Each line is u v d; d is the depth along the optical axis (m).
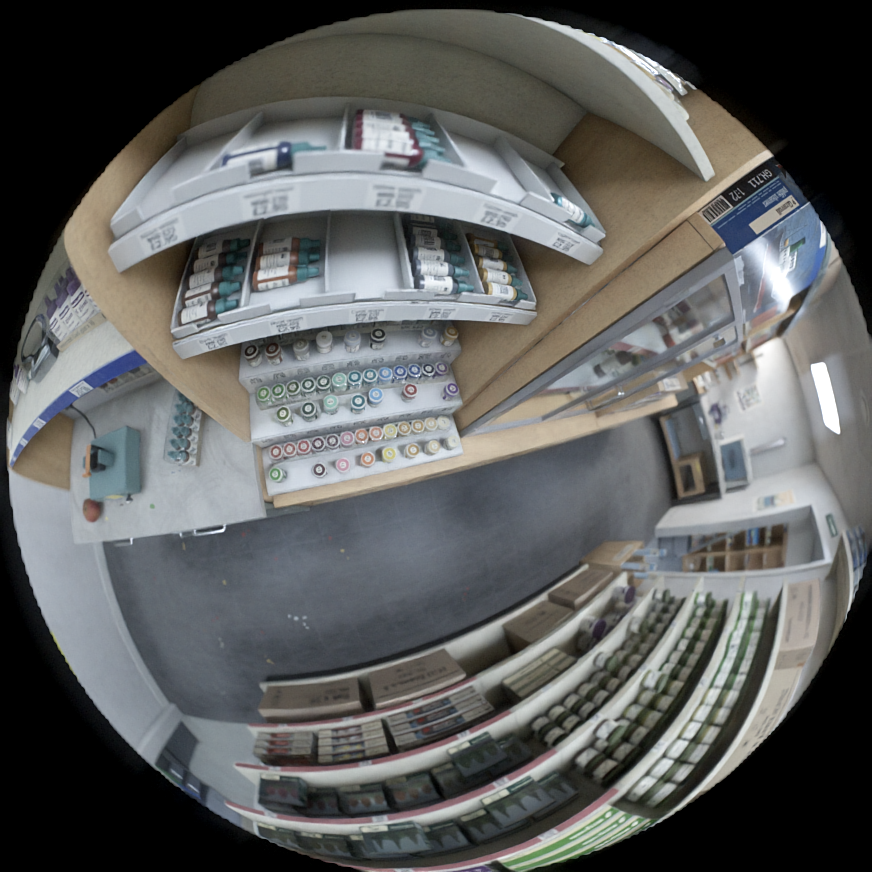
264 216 0.105
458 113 0.128
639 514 2.218
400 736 0.511
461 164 0.118
